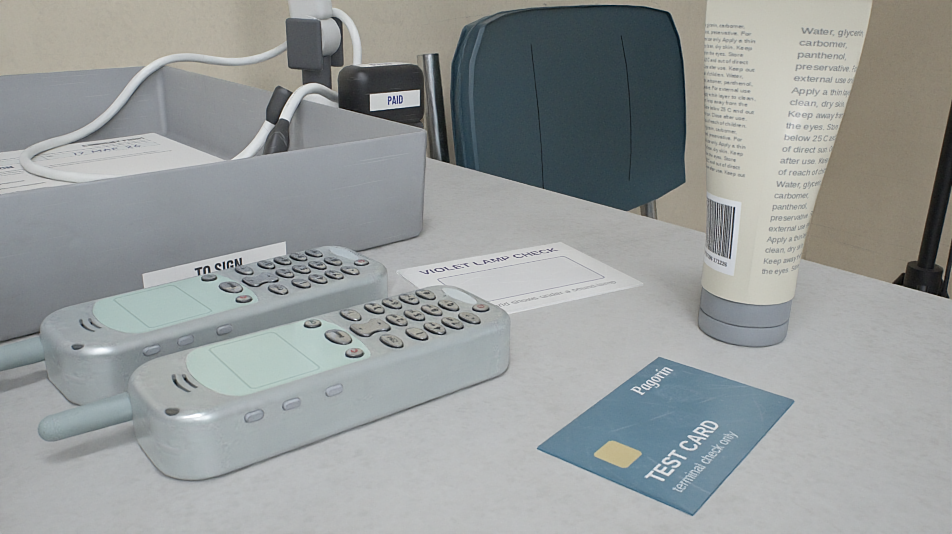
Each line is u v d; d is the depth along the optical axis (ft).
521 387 1.011
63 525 0.751
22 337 1.110
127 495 0.794
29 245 1.074
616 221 1.665
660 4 4.063
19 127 2.044
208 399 0.816
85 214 1.111
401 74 1.863
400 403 0.939
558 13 2.921
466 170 2.035
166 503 0.784
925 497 0.819
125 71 2.183
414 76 1.884
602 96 3.114
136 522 0.757
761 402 0.983
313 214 1.360
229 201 1.250
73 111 2.119
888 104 5.417
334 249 1.239
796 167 1.056
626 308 1.249
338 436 0.900
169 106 2.250
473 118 2.508
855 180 5.680
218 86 2.023
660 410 0.960
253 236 1.296
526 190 1.872
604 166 3.182
